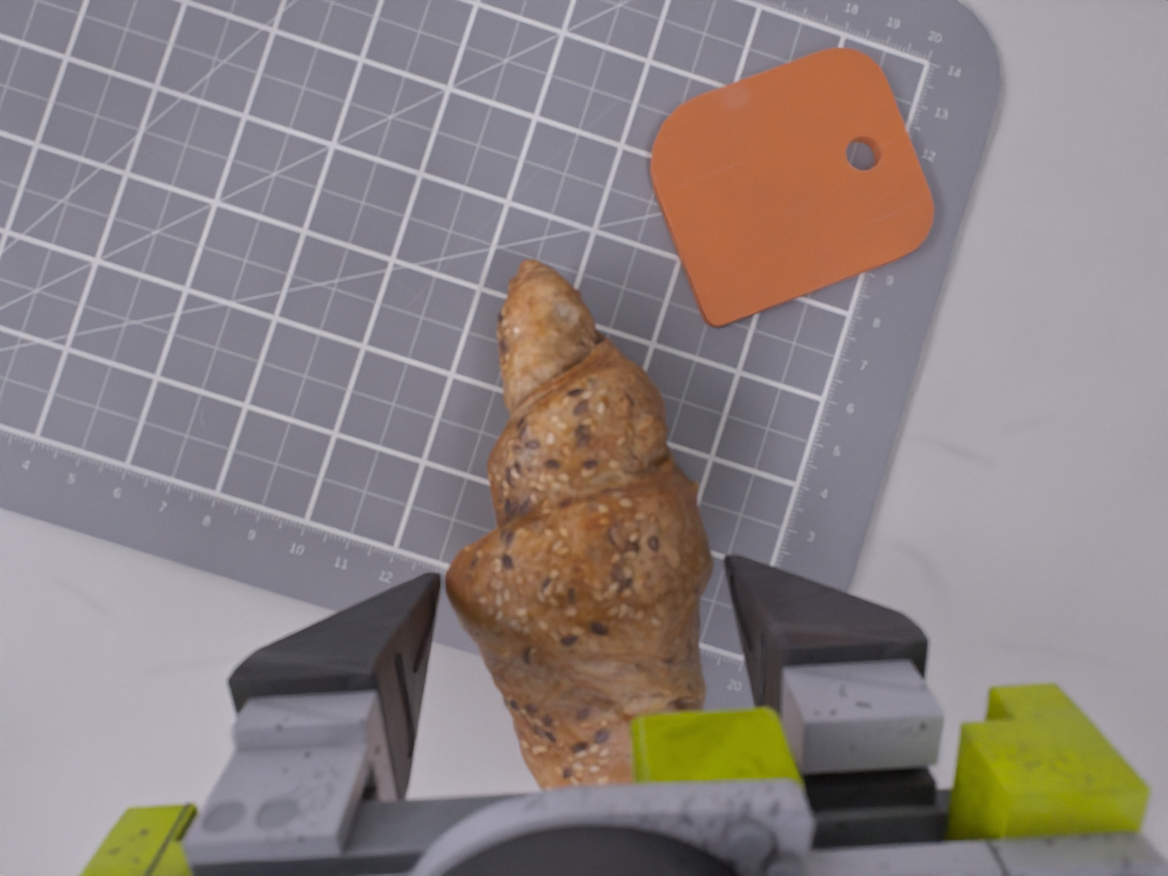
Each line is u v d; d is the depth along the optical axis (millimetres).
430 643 180
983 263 226
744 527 219
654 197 220
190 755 215
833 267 217
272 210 215
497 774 218
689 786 106
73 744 213
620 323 218
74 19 214
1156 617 226
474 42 219
